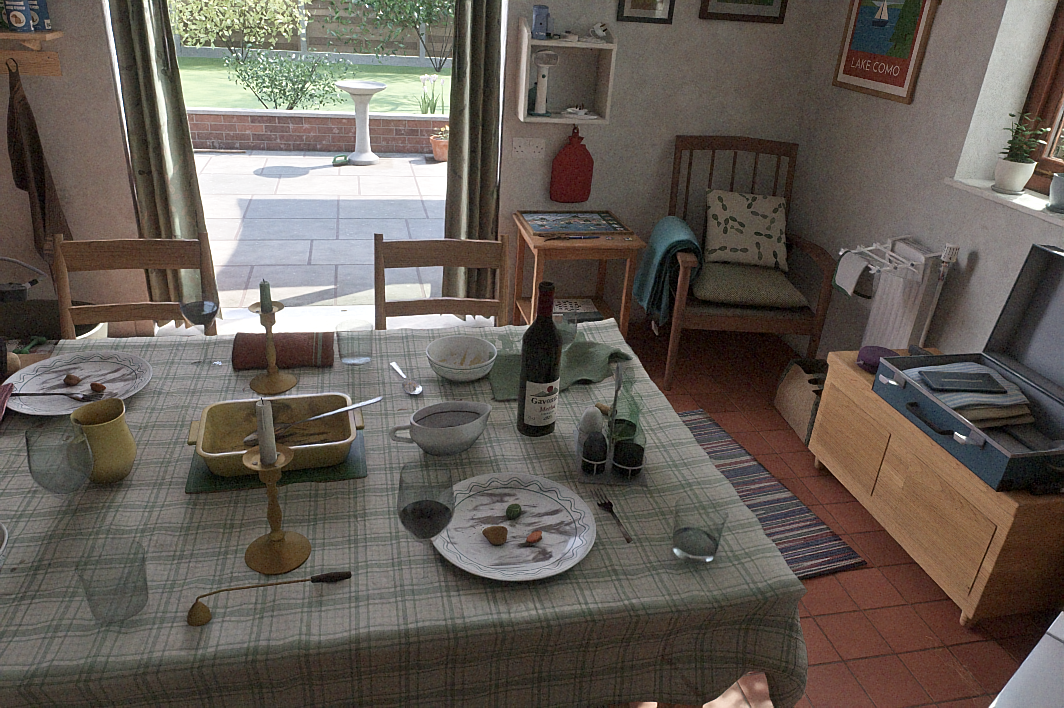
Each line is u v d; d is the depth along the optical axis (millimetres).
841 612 2156
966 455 2025
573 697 1116
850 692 1906
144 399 1492
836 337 3390
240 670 942
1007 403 2161
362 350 1729
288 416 1427
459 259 2104
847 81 3231
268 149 6830
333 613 1028
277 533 1111
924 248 2780
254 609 1032
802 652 1110
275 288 3993
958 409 2156
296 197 5543
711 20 3306
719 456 2821
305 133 6837
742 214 3407
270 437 1038
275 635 986
